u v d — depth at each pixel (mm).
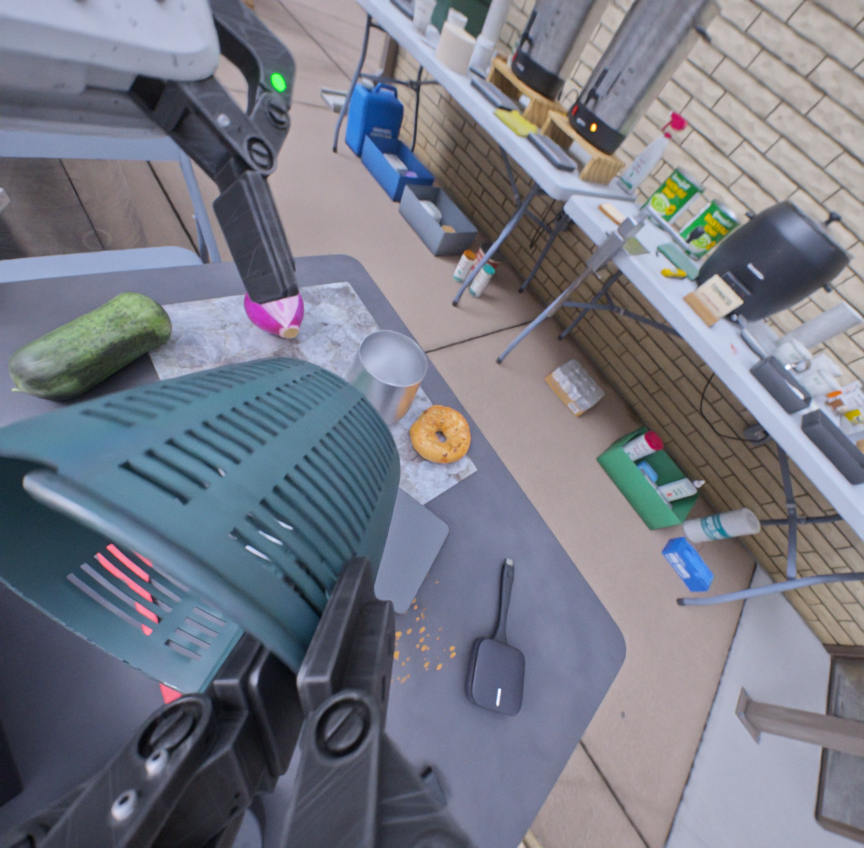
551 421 1649
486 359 1676
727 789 1110
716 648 1386
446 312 1729
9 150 476
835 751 1314
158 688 240
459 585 365
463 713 309
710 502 1871
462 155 2224
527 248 2131
